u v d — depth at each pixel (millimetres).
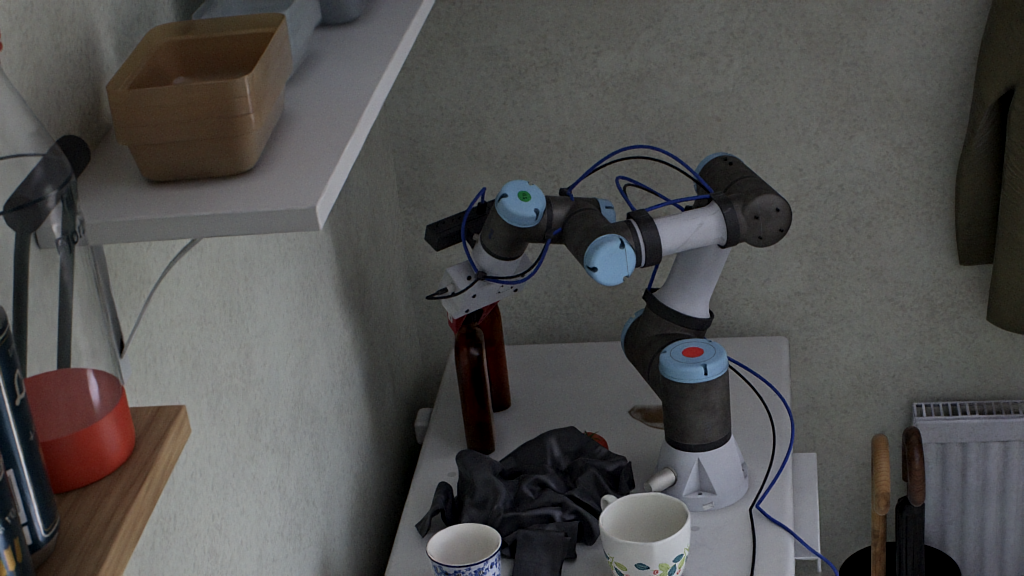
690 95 2775
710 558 2424
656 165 2841
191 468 1862
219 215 1448
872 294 2950
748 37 2721
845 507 3175
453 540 2359
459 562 2376
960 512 3078
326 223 2431
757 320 2984
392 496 2802
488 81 2772
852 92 2763
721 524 2488
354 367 2577
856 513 3181
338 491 2472
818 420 3082
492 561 2305
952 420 2978
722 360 2438
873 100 2769
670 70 2754
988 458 3013
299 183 1484
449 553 2363
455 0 2702
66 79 1528
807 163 2830
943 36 2707
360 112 1610
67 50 1529
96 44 1598
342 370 2508
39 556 944
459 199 2883
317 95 1655
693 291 2512
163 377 1781
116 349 1642
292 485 2244
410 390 2951
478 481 2486
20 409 908
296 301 2278
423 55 2752
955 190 2772
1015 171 2692
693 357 2443
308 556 2310
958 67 2733
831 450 3113
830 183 2847
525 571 2404
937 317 2968
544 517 2457
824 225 2887
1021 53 2604
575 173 2853
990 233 2841
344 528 2499
